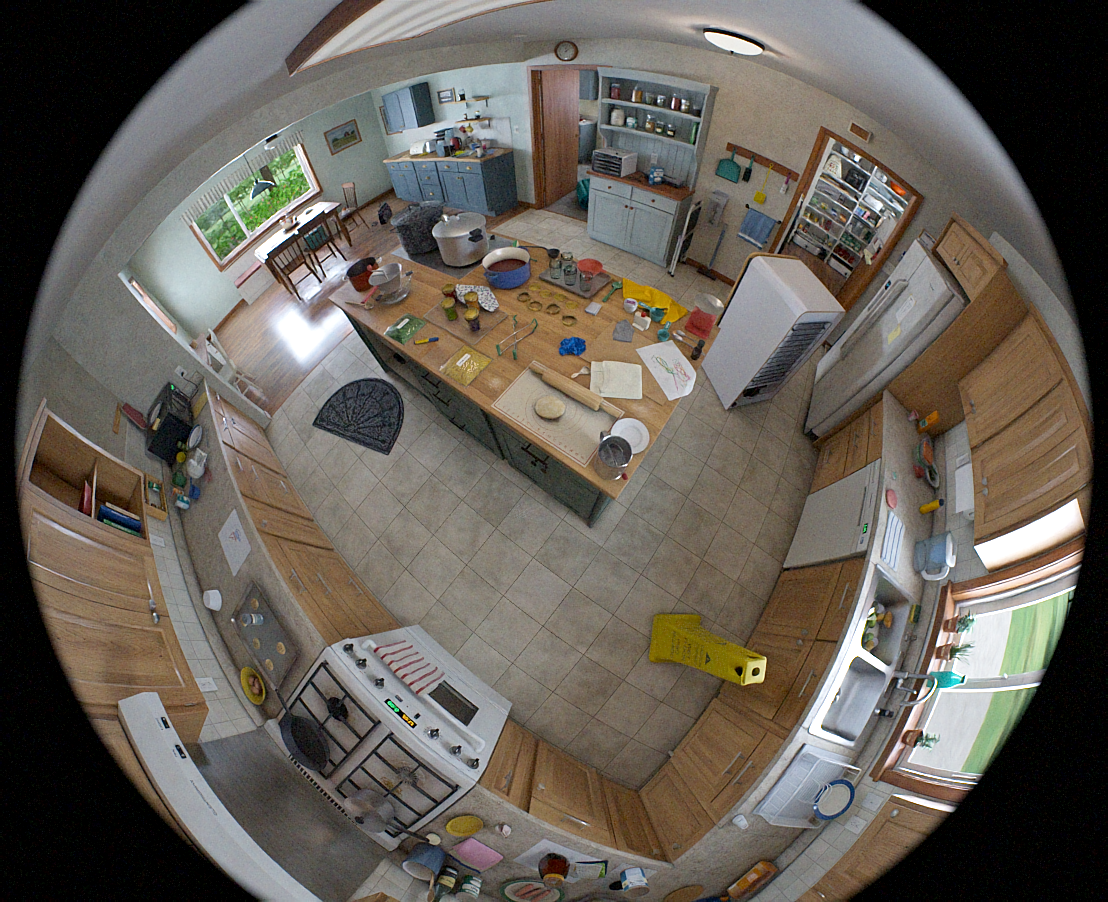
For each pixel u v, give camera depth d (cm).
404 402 236.9
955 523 74.2
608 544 190.4
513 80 201.0
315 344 274.3
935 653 48.9
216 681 57.0
